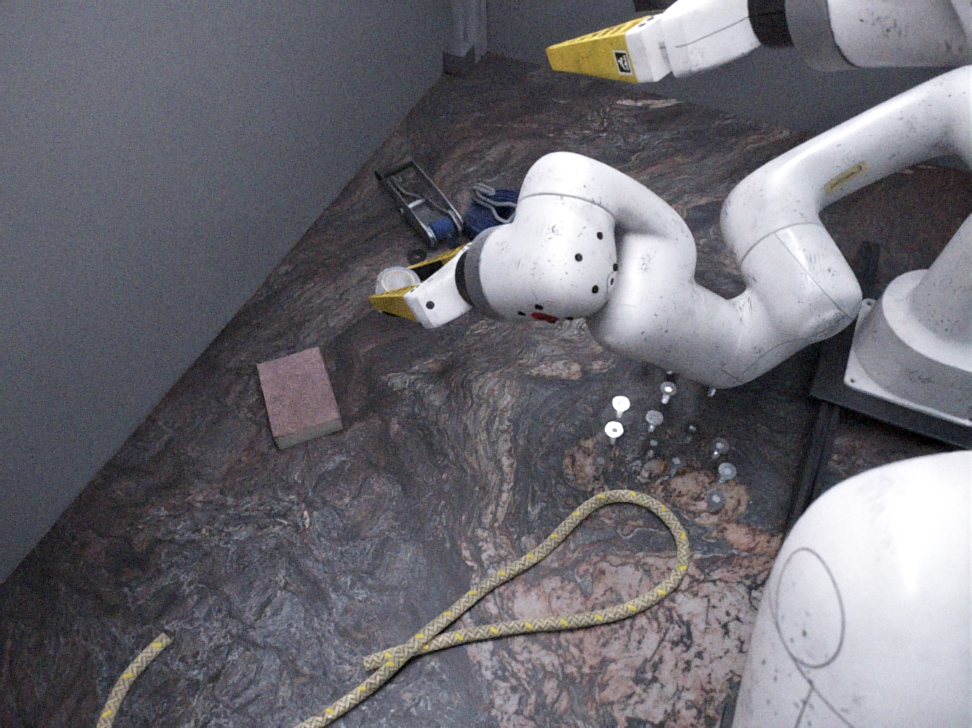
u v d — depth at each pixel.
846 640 0.182
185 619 0.644
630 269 0.549
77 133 0.573
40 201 0.564
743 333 0.613
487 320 0.830
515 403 0.765
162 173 0.667
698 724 0.586
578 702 0.598
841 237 0.891
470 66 1.104
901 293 0.707
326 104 0.862
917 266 0.861
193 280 0.757
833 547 0.189
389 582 0.659
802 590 0.198
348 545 0.680
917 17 0.284
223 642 0.632
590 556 0.668
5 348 0.582
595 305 0.502
